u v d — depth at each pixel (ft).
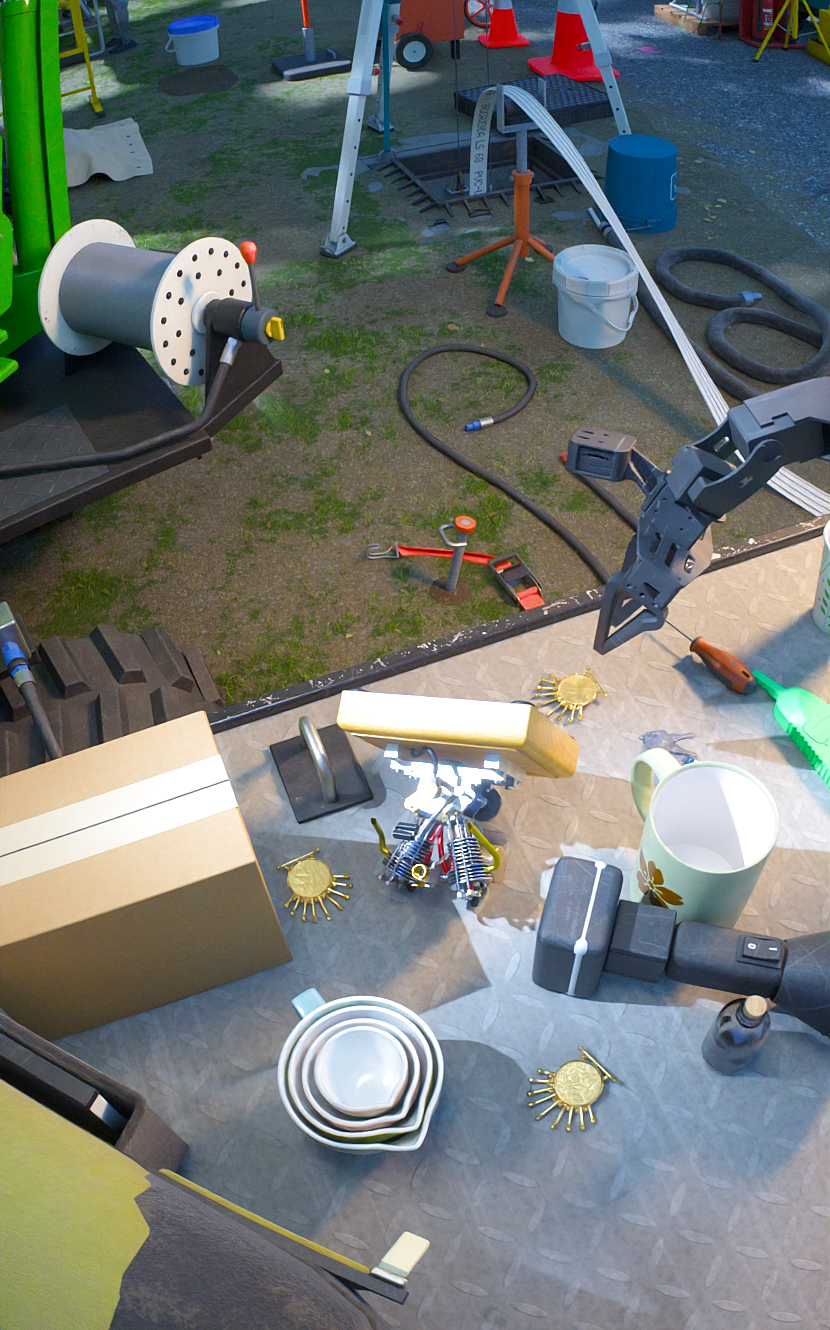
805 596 3.353
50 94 6.247
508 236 11.678
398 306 10.722
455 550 7.615
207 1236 1.424
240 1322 1.306
